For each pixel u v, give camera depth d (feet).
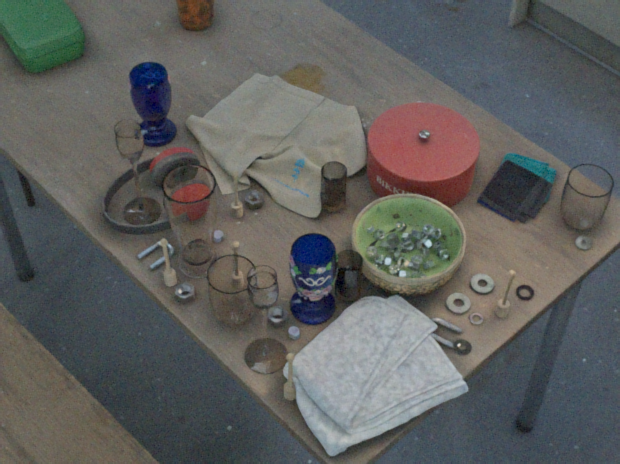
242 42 7.050
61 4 6.918
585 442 7.783
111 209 6.046
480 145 6.416
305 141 6.400
